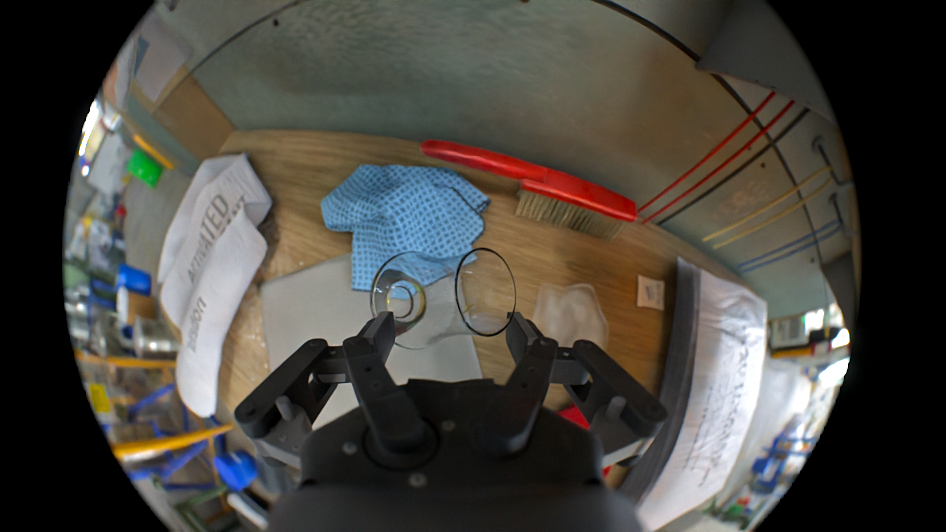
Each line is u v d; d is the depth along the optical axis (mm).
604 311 262
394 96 249
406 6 125
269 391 50
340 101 269
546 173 237
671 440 154
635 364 241
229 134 395
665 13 54
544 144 261
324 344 87
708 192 185
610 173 257
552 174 244
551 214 286
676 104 124
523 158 300
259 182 298
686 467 117
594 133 212
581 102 183
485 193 304
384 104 266
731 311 180
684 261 263
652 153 193
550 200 285
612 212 238
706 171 162
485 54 168
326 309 257
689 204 226
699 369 169
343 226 272
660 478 127
